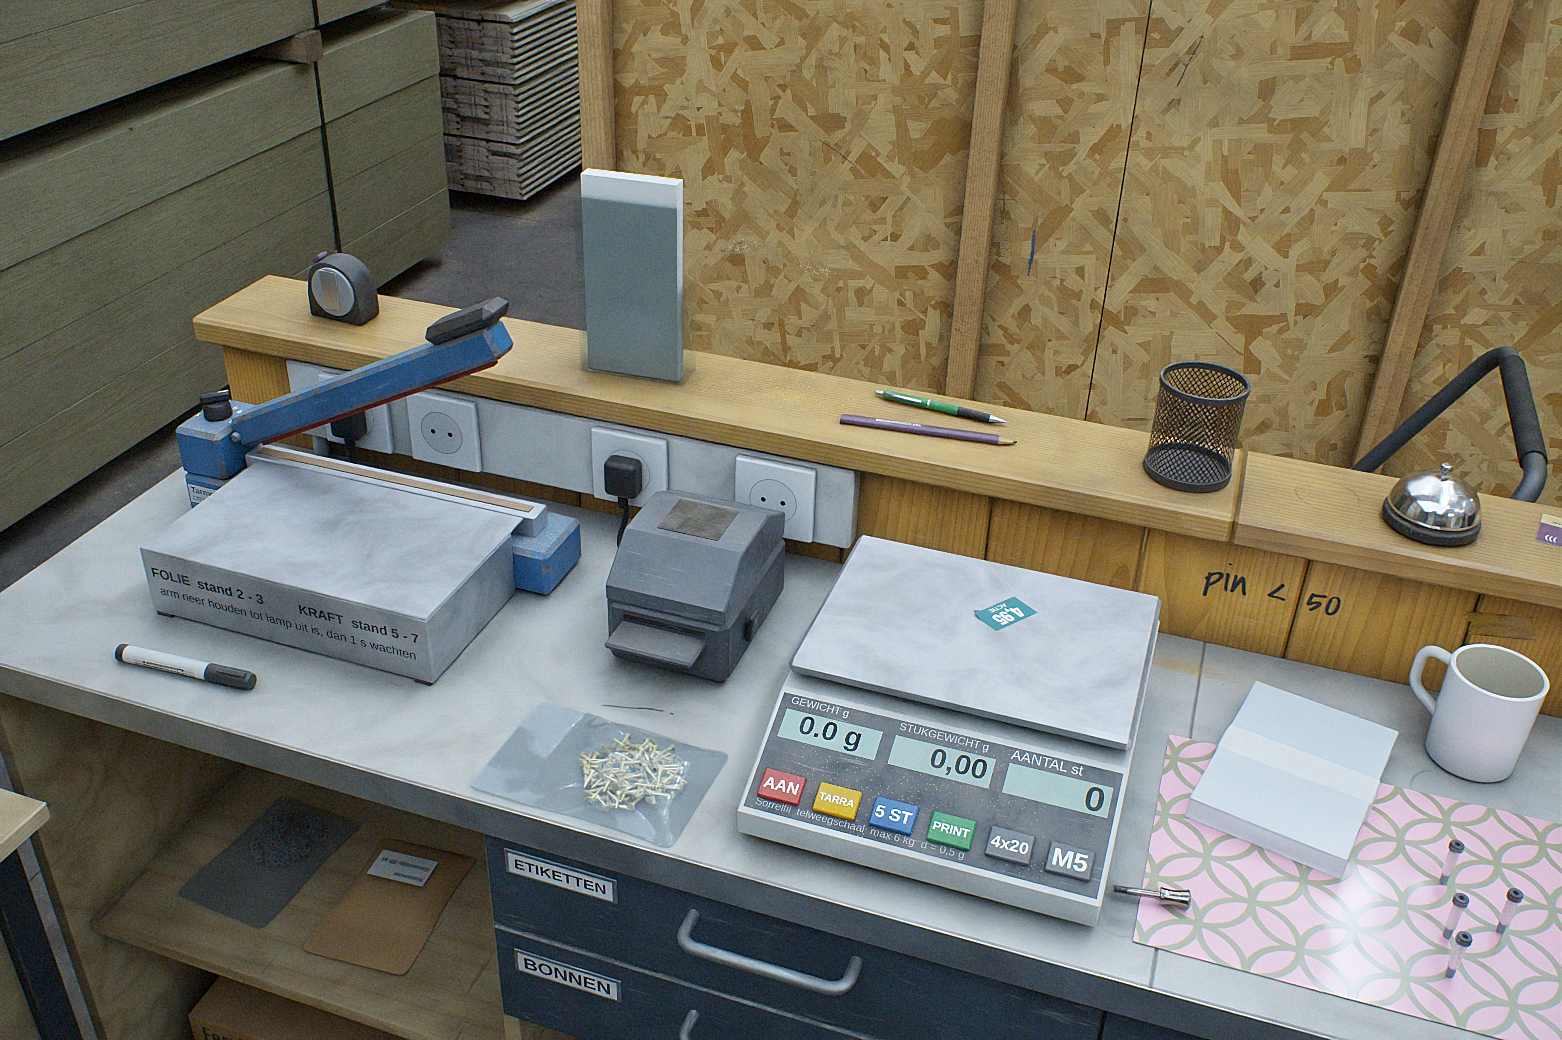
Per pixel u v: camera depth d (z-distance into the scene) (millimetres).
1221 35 2126
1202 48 2144
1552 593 1231
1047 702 1149
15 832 1241
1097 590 1289
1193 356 2384
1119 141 2252
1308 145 2162
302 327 1578
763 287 2584
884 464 1389
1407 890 1125
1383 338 2266
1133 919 1092
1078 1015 1091
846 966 1149
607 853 1156
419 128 4214
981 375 2528
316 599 1297
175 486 1588
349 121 3881
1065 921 1088
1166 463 1373
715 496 1479
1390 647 1343
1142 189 2276
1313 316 2286
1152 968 1053
